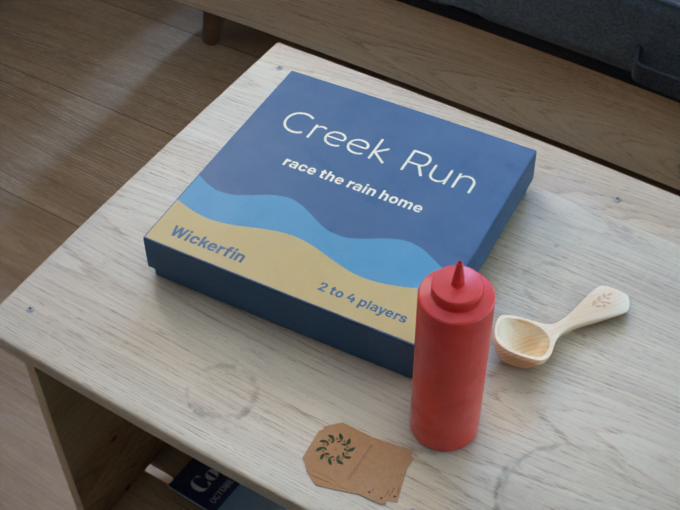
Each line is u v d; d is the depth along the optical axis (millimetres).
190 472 1315
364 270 993
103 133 1810
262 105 1144
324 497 899
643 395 960
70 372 984
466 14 1521
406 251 1008
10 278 1603
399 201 1050
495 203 1047
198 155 1170
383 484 905
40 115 1845
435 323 818
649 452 920
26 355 1001
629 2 1358
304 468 917
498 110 1655
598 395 961
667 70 1388
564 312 1024
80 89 1888
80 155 1776
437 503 893
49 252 1636
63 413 1136
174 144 1182
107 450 1242
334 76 1253
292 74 1177
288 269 995
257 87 1242
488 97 1650
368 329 954
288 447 931
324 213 1040
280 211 1043
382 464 917
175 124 1822
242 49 1952
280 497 902
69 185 1731
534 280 1050
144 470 1338
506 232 1091
